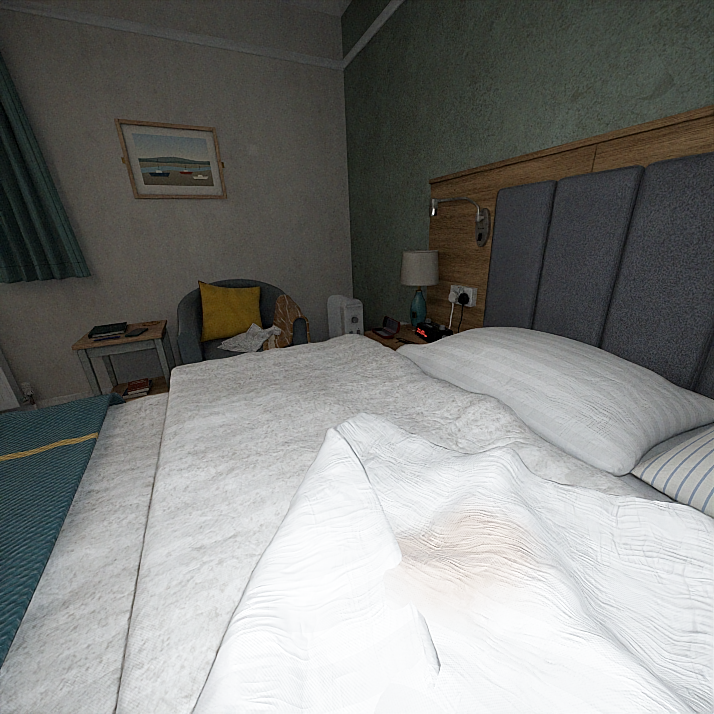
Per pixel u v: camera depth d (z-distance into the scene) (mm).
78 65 1700
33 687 317
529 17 1082
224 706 197
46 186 1701
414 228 1857
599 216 935
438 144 1565
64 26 1638
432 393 683
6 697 310
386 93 1857
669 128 802
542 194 1075
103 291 2045
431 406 642
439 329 1476
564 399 695
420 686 220
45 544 436
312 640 252
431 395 676
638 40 850
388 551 306
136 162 1914
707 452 530
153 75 1836
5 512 493
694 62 768
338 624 262
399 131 1815
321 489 364
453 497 387
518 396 764
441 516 365
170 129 1934
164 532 394
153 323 2055
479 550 302
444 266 1637
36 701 308
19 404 1954
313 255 2556
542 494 398
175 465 505
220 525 401
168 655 274
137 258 2068
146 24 1747
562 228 1035
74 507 531
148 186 1972
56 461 604
